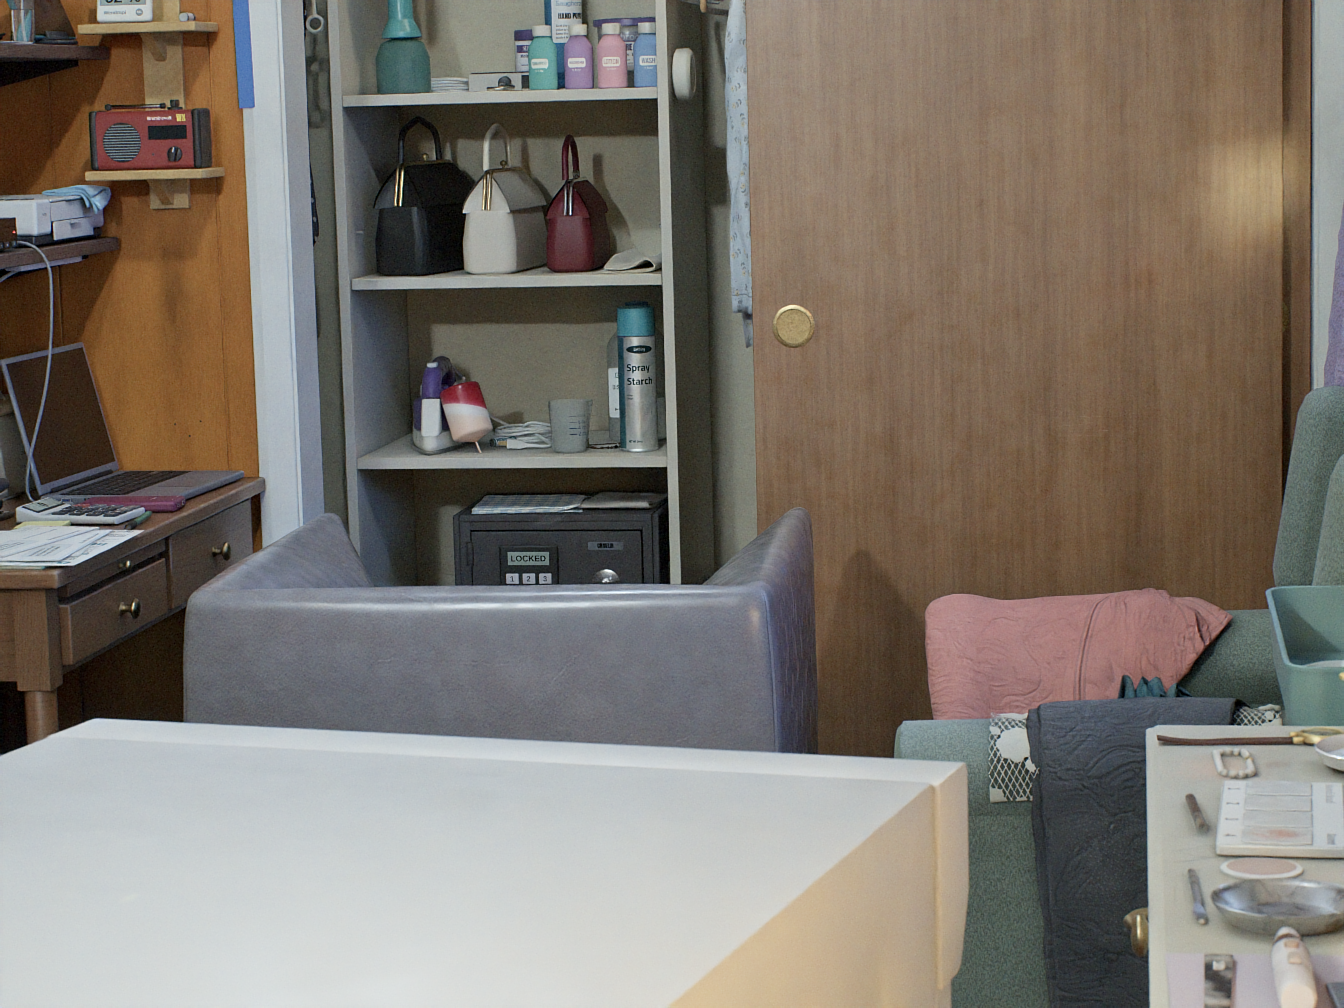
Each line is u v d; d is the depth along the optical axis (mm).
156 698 4595
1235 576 4333
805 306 4375
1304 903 1977
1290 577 3676
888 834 1723
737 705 3462
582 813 1756
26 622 3662
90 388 4484
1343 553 3047
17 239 4203
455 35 5312
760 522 4429
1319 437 3644
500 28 5298
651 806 1769
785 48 4328
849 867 1648
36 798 1831
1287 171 4284
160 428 4535
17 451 4347
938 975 1831
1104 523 4351
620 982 1412
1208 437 4311
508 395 5386
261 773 1886
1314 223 4232
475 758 1914
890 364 4367
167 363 4519
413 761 1910
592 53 4968
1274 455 4300
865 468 4394
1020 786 3110
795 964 1557
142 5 4362
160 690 4592
